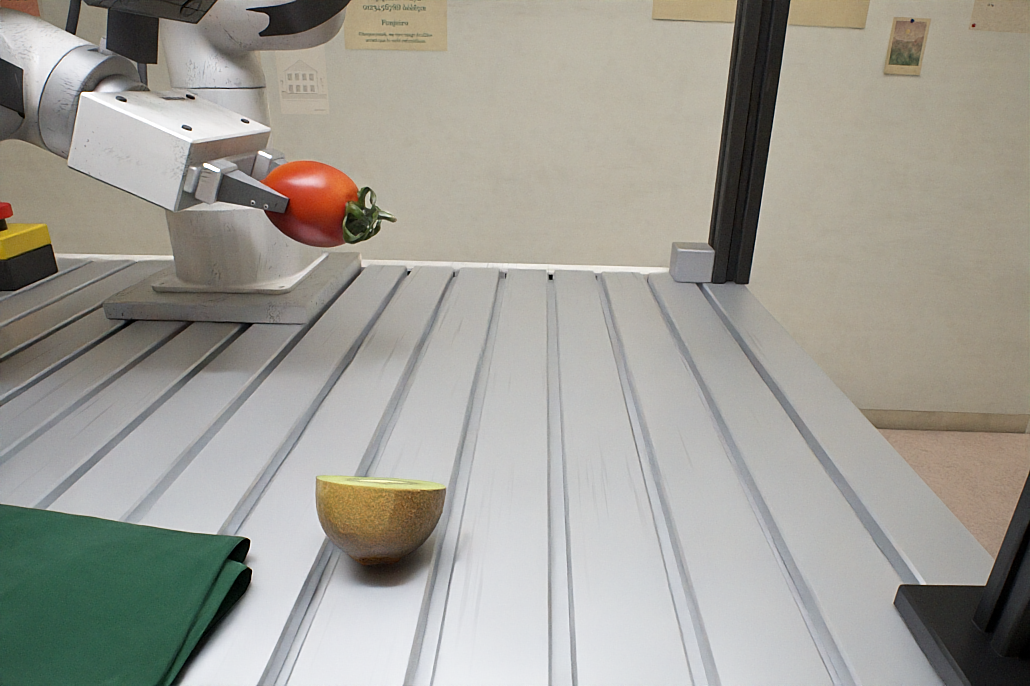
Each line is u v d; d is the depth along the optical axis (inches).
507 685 9.43
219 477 14.07
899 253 80.14
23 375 18.46
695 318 23.84
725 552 12.17
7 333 21.34
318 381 18.50
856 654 10.00
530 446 15.52
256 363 19.53
